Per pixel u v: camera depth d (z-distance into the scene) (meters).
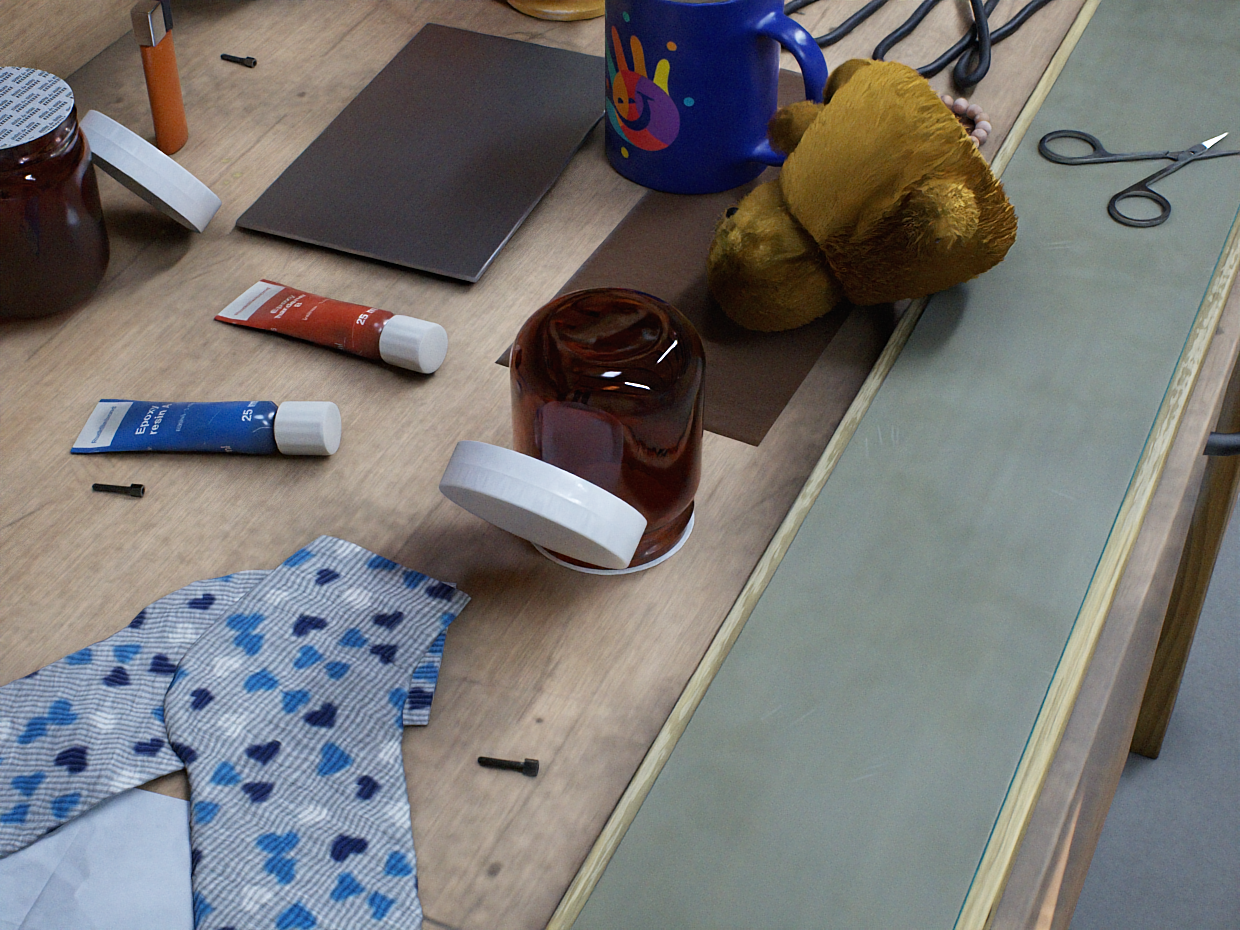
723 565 0.734
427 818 0.644
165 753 0.659
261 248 0.889
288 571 0.722
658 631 0.708
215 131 0.964
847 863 0.605
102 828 0.640
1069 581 0.698
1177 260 0.847
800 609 0.687
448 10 1.057
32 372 0.821
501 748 0.666
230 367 0.823
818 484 0.741
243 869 0.623
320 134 0.947
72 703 0.673
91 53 1.014
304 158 0.931
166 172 0.844
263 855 0.627
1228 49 0.984
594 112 0.963
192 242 0.892
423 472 0.773
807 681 0.662
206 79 1.002
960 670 0.665
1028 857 0.632
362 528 0.749
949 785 0.628
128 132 0.841
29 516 0.754
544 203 0.917
